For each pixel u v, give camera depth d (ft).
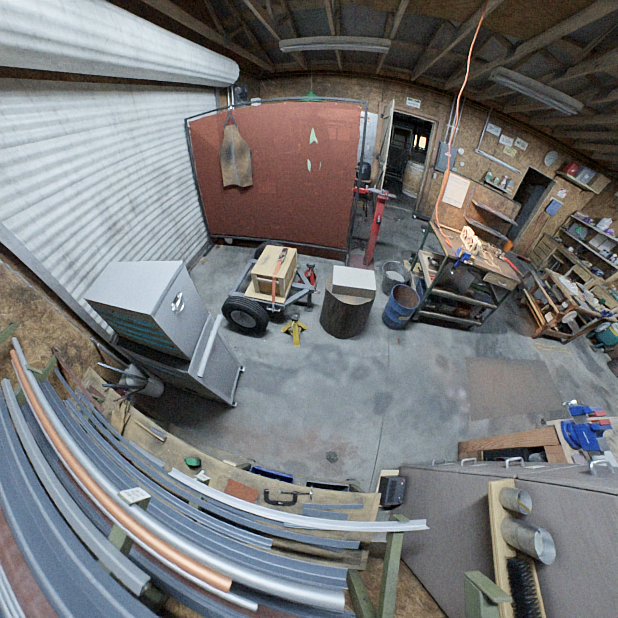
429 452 3.218
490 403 3.668
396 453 3.384
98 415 1.560
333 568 0.754
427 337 5.516
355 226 9.626
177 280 2.214
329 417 4.185
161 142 3.894
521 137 4.680
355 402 4.407
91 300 1.847
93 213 2.736
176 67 2.232
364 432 3.869
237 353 5.287
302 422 4.115
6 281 1.215
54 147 1.364
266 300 5.309
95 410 1.593
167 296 2.033
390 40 2.577
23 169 1.063
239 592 0.544
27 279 1.561
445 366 4.795
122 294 1.910
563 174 4.260
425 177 9.580
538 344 4.644
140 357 2.641
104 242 3.308
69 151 1.649
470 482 1.221
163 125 3.622
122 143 2.717
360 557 1.204
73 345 2.676
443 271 4.515
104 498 0.456
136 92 2.262
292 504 1.876
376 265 7.677
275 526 1.609
